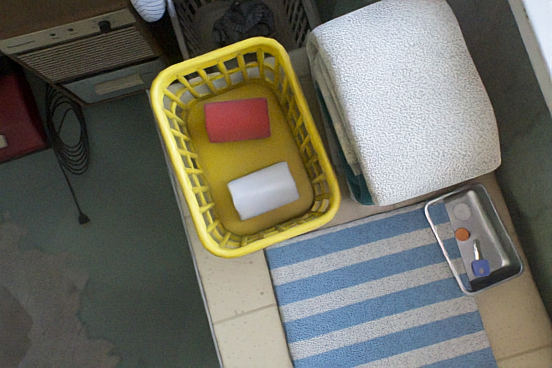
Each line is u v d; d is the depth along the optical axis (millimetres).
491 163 533
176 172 557
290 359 631
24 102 1488
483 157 528
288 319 629
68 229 1533
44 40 1083
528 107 569
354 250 639
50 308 1501
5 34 1033
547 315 640
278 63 602
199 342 1489
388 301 631
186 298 1506
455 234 647
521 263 623
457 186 661
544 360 632
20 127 1481
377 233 642
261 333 635
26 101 1498
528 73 550
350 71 517
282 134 666
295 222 611
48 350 1486
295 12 1483
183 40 1347
